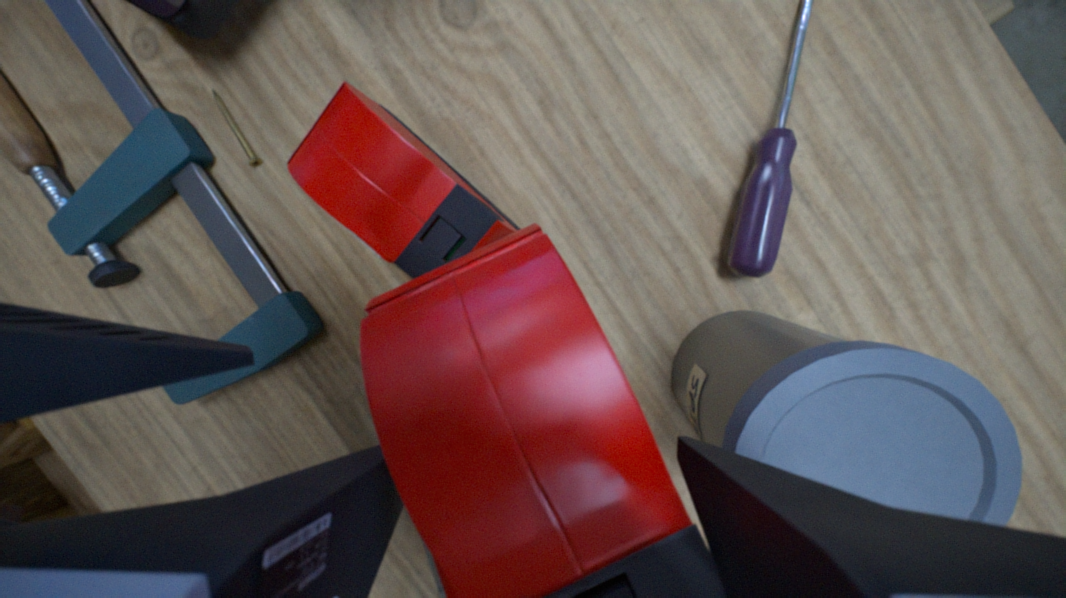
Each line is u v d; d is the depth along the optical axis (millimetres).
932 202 214
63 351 53
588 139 230
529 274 81
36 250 282
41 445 1132
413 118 240
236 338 250
